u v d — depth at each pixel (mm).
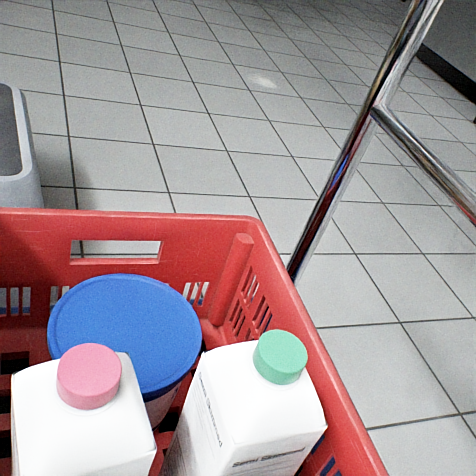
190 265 556
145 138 1269
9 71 1327
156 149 1244
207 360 337
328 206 557
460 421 861
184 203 1108
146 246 969
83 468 263
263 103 1642
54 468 255
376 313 1010
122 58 1592
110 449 268
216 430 320
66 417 258
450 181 399
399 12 3390
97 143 1190
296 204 1235
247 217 540
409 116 1934
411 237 1269
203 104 1510
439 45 2255
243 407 302
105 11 1857
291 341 317
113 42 1666
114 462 272
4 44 1432
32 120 1185
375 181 1446
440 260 1226
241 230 543
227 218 528
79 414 260
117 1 1976
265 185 1261
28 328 545
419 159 427
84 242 930
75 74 1420
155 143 1264
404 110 1970
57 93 1312
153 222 498
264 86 1754
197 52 1816
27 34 1524
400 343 964
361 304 1018
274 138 1473
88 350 271
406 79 2289
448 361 964
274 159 1377
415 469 766
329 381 405
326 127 1639
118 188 1082
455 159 1736
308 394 315
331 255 1116
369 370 889
